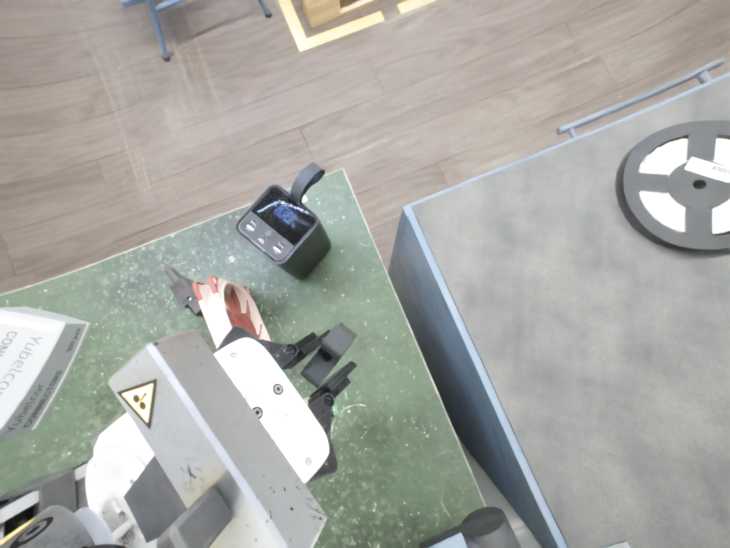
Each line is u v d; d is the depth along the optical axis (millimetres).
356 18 1669
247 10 1690
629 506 446
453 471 540
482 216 511
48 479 391
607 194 512
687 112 529
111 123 1606
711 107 529
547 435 460
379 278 593
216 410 133
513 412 465
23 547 165
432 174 1531
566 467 453
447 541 261
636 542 441
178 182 1551
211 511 118
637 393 466
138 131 1597
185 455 128
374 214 1507
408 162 1543
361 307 585
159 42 1577
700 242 481
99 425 564
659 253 496
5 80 1640
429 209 514
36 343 538
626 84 1579
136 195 1546
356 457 547
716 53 1584
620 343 477
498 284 494
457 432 992
